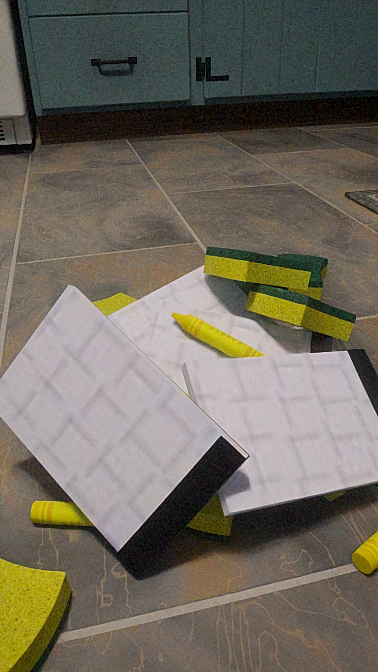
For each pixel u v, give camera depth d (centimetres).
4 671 26.3
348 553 34.8
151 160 139.9
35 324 63.4
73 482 35.3
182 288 50.9
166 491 32.8
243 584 33.1
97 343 34.9
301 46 158.1
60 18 140.0
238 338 47.0
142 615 31.7
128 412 33.9
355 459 37.2
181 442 32.5
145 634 30.5
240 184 116.2
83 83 149.7
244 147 151.5
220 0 146.7
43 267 78.6
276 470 34.5
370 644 29.5
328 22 156.3
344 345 57.4
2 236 91.2
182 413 32.6
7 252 84.5
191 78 157.7
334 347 57.1
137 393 33.7
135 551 33.2
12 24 134.8
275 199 105.6
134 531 33.5
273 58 158.1
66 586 31.3
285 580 33.4
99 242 87.1
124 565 34.6
